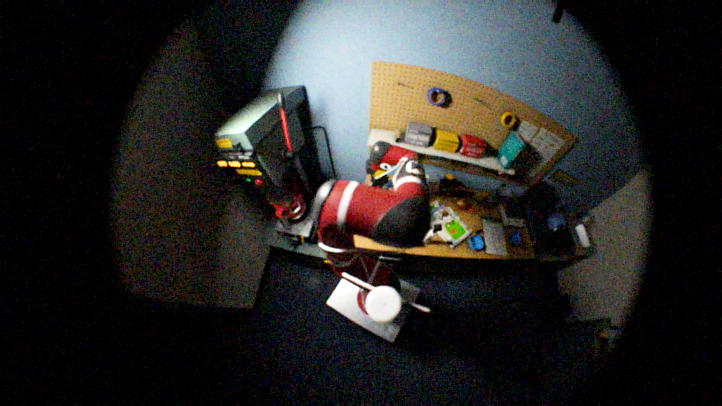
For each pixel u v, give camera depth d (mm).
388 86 668
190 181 589
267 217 1507
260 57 507
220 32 308
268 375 898
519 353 1081
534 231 1099
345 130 944
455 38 425
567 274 1335
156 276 326
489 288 1590
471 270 1394
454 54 489
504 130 735
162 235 403
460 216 1079
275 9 311
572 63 267
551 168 859
